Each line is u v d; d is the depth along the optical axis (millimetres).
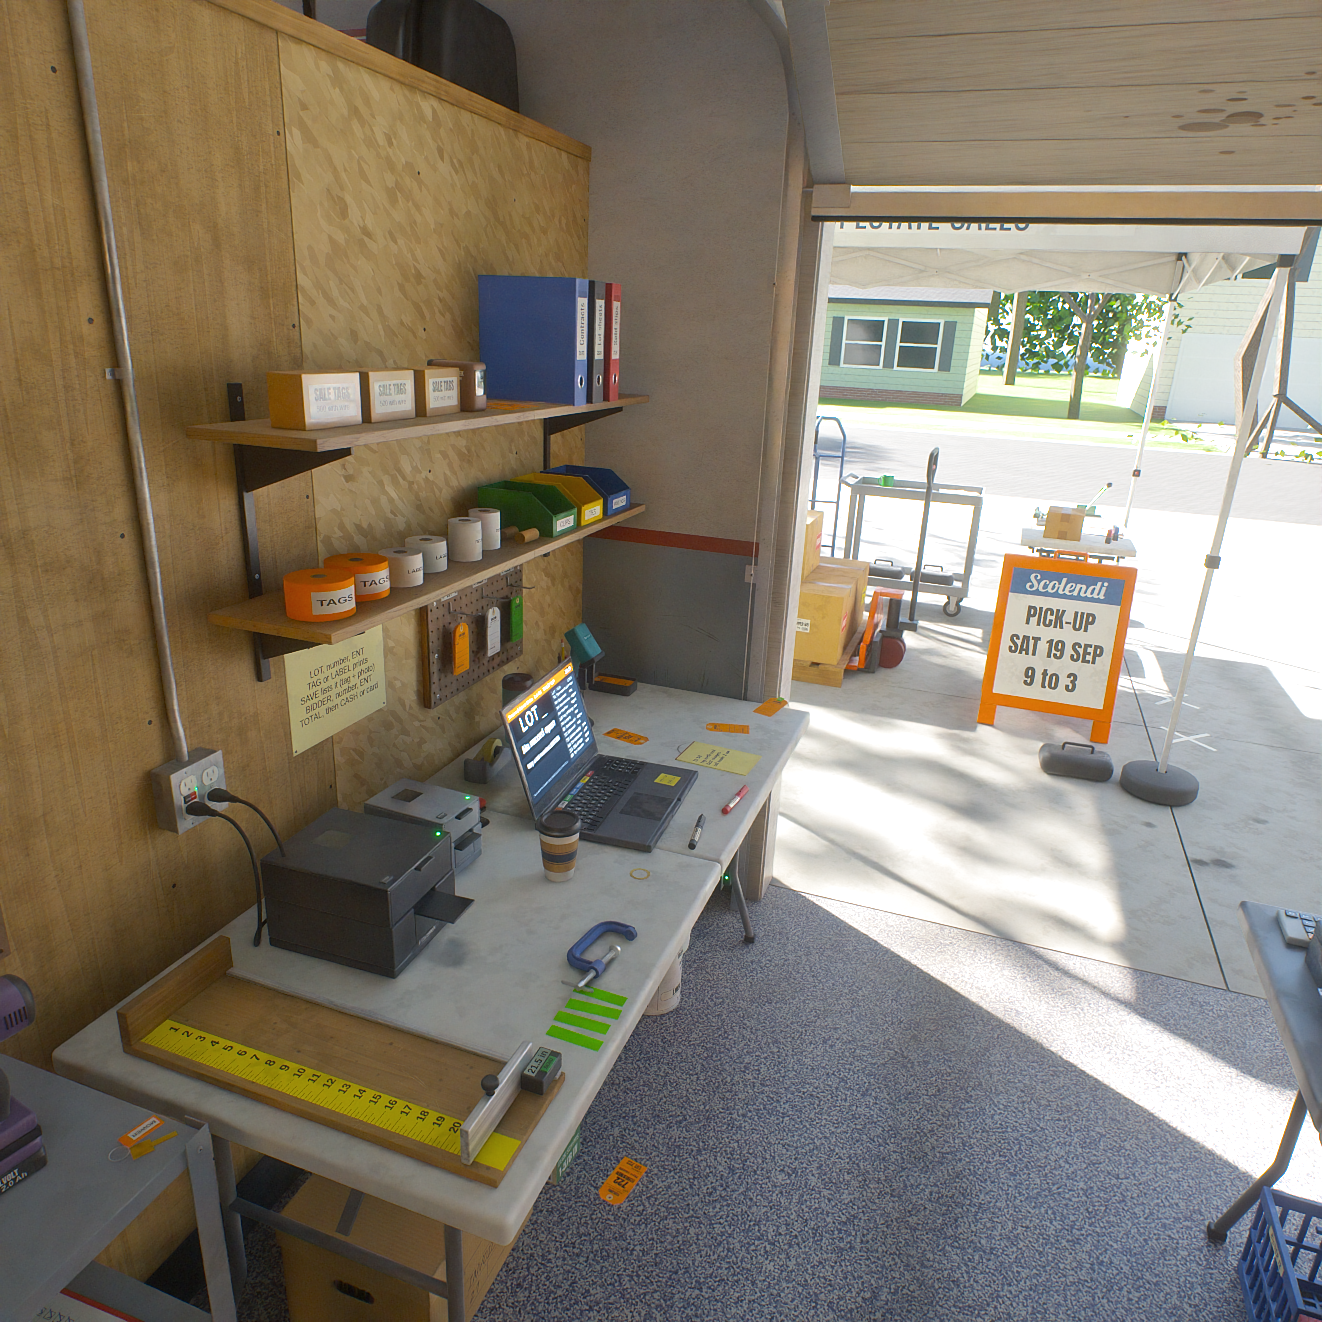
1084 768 4119
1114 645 4504
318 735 1905
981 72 1970
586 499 2486
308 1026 1439
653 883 1880
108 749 1443
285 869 1567
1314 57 1780
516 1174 1224
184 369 1466
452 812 1839
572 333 2098
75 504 1329
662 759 2423
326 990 1541
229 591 1624
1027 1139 2256
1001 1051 2533
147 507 1420
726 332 2644
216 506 1568
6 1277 1004
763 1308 1837
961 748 4413
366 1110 1291
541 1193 2057
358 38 2747
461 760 2366
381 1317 1666
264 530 1679
